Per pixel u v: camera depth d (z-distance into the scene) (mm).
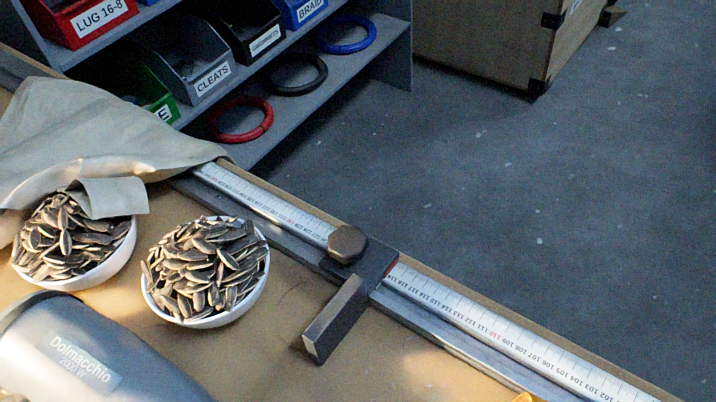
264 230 467
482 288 1447
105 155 466
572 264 1471
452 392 372
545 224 1569
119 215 428
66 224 417
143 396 322
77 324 355
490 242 1544
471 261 1507
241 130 1513
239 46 1245
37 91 629
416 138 1865
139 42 1282
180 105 1204
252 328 419
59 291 387
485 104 1952
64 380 329
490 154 1780
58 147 529
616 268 1451
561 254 1496
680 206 1569
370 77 2124
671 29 2153
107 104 592
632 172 1672
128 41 1169
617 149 1743
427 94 2021
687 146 1724
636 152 1727
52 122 601
